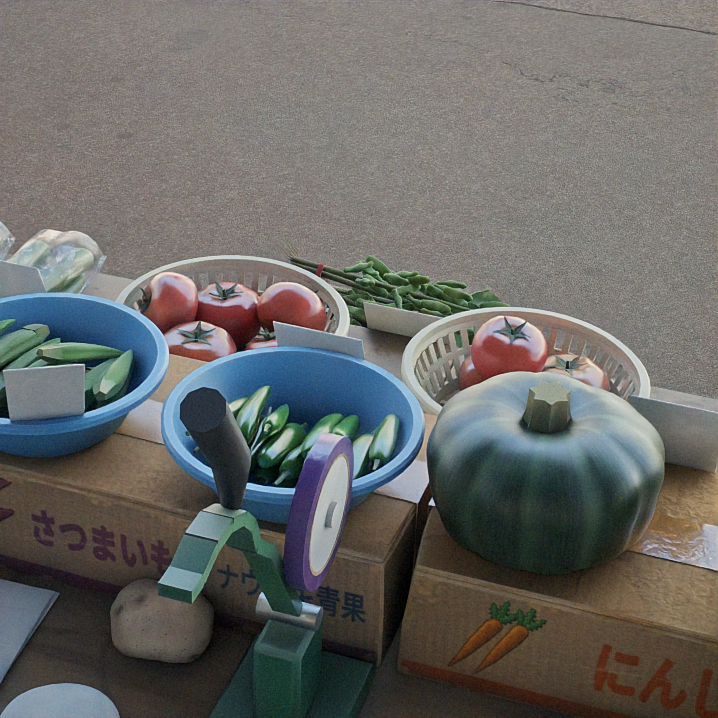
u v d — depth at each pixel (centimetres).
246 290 140.4
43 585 113.5
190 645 104.6
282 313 135.9
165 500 106.7
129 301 138.5
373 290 168.5
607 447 98.6
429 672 106.4
